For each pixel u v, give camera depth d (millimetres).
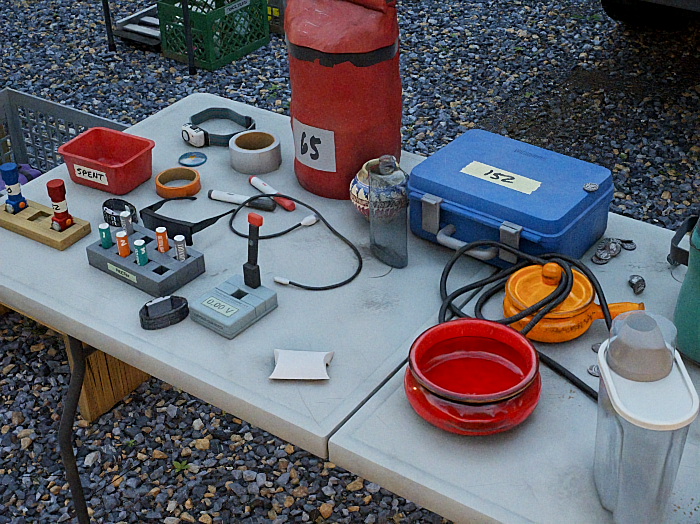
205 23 4224
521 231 1691
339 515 2333
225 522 2321
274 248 1858
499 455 1420
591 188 1736
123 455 2505
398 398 1522
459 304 1707
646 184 3471
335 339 1640
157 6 4351
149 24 4692
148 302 1694
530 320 1563
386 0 1792
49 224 1909
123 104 4108
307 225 1911
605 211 1811
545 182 1762
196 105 2348
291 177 2065
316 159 1954
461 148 1870
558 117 3901
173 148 2182
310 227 1911
